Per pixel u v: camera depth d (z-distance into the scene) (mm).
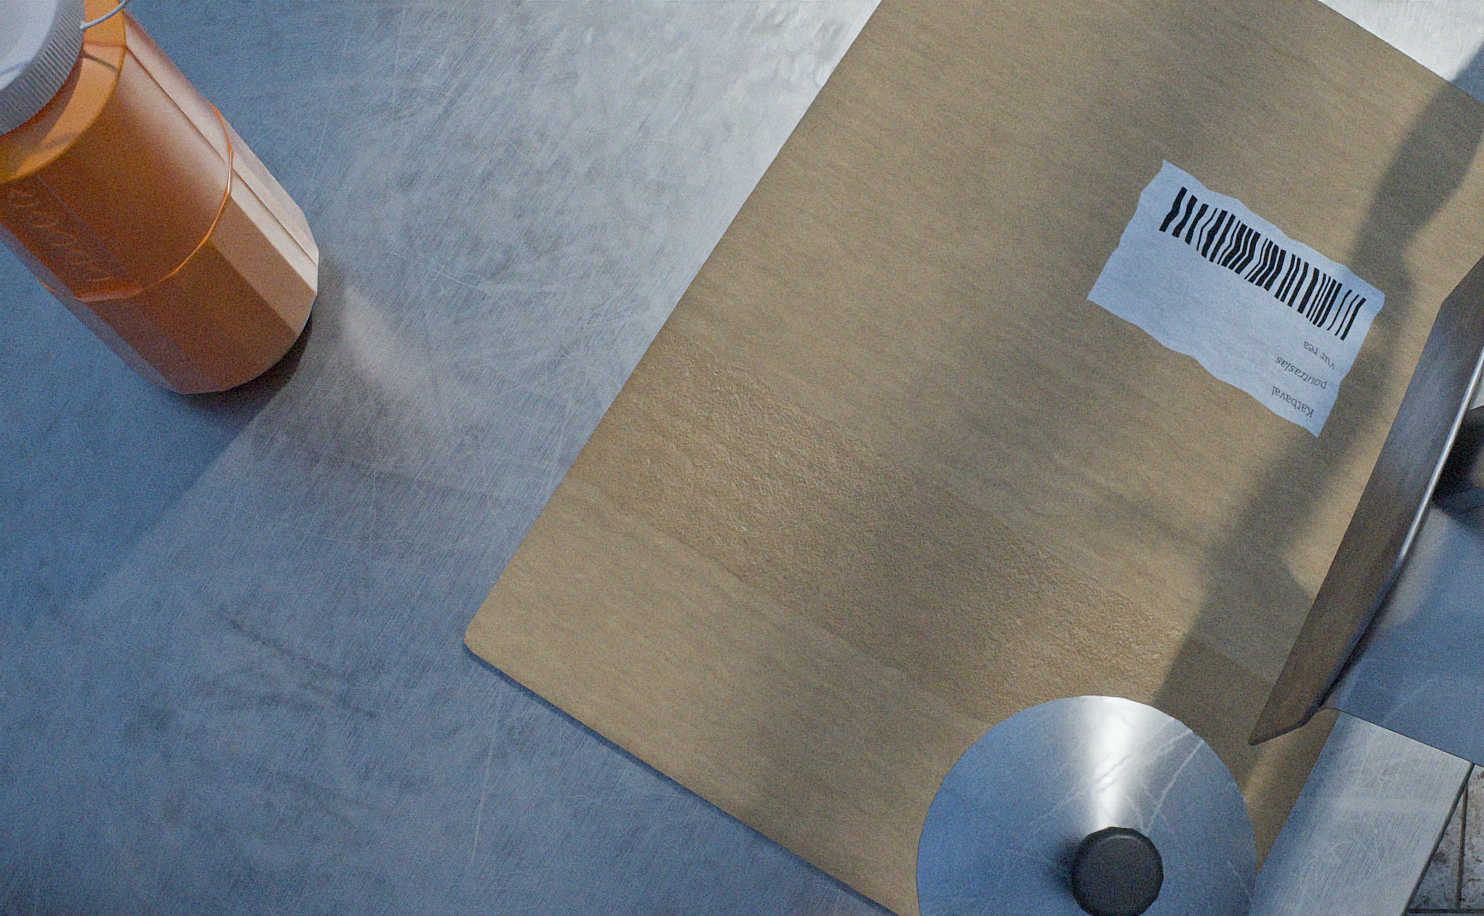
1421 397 316
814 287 396
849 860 360
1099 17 416
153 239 300
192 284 323
